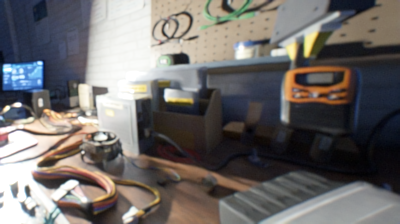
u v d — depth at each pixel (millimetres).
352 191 291
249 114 469
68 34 1286
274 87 592
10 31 1936
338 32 508
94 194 330
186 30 703
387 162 443
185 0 698
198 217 283
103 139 428
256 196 272
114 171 392
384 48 481
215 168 388
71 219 285
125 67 950
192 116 461
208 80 692
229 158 428
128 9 893
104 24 1021
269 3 566
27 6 1687
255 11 583
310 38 365
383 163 439
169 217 281
